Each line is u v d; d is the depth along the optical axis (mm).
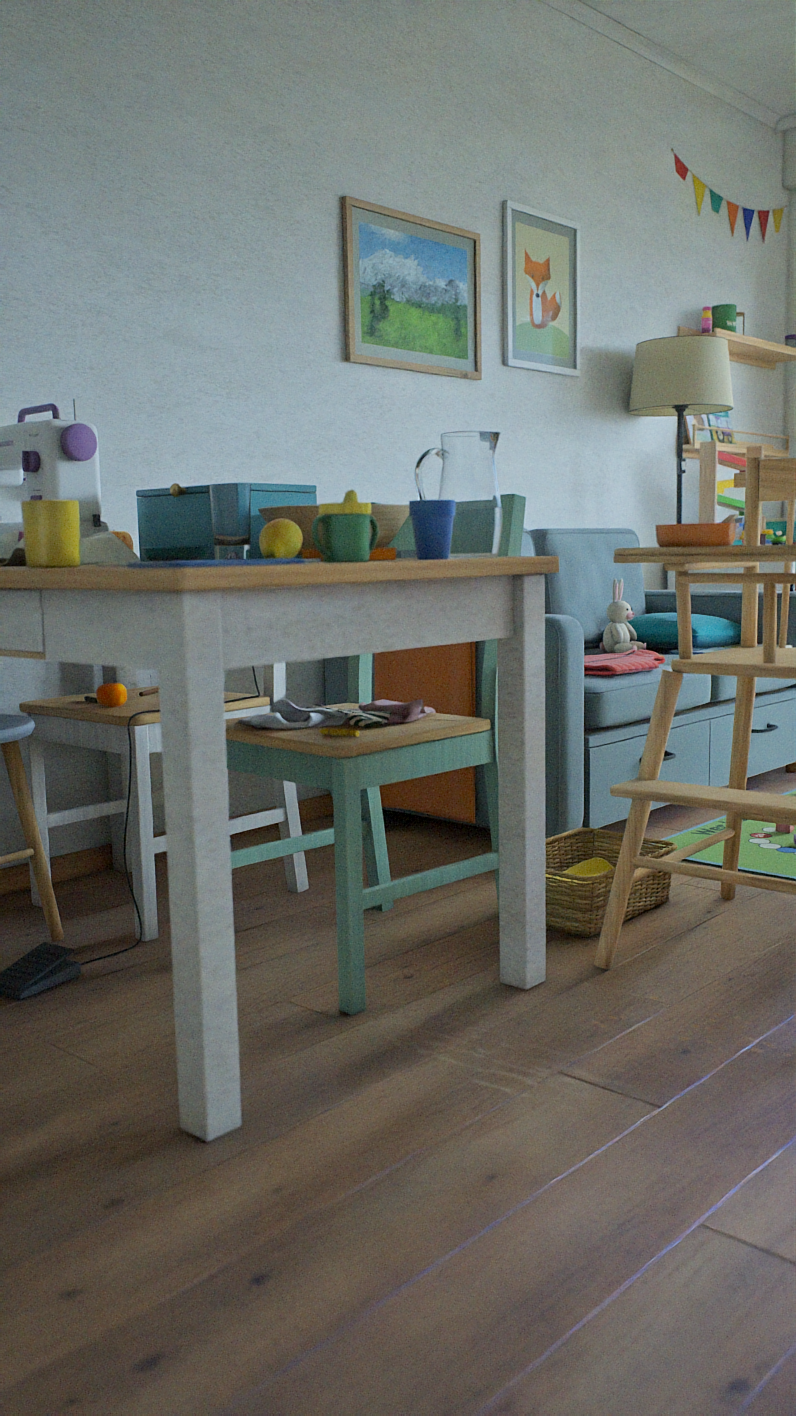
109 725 2362
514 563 1904
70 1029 1932
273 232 3150
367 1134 1566
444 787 3059
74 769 2833
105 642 1611
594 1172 1459
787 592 2293
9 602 1767
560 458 4188
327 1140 1552
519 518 2161
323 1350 1145
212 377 3041
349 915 1941
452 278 3675
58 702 2537
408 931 2391
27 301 2648
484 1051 1816
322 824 3336
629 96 4324
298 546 1936
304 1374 1112
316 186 3248
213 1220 1372
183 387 2977
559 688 2823
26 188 2625
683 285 4707
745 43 4365
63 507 1700
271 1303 1218
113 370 2825
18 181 2610
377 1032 1895
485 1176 1455
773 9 4090
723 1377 1097
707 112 4736
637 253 4445
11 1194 1436
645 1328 1168
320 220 3269
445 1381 1099
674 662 2113
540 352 4036
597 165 4211
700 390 4193
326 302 3310
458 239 3681
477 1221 1358
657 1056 1785
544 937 2087
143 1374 1117
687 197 4676
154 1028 1929
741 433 5161
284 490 2277
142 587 1471
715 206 4838
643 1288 1230
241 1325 1184
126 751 2321
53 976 2115
